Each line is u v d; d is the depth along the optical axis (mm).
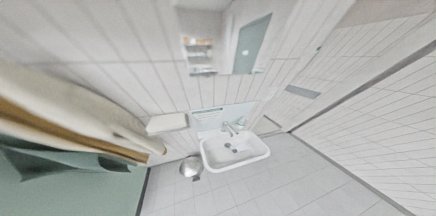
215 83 363
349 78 837
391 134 727
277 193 890
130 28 192
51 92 186
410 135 662
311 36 312
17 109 172
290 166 1105
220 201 844
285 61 368
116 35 195
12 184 317
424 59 563
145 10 179
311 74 1076
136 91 304
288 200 846
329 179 988
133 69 252
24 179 317
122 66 240
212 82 355
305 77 1137
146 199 859
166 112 421
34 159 350
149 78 282
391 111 702
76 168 474
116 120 316
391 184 788
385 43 654
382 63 660
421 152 644
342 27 798
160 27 202
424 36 530
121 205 643
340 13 272
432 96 571
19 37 166
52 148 338
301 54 362
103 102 274
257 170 1069
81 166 386
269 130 1639
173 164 1135
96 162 411
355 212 779
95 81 251
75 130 224
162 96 346
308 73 1099
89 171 528
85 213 465
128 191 724
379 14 646
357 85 782
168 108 404
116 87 278
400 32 602
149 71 266
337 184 949
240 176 1017
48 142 228
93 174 542
